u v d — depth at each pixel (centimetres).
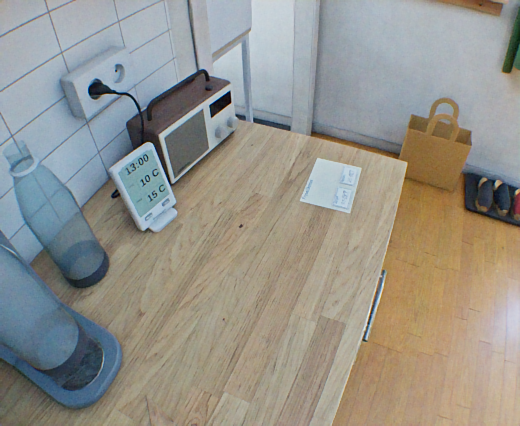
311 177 74.5
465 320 144.2
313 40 181.6
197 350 49.9
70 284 57.2
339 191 71.4
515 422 111.9
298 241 63.3
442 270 162.7
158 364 48.3
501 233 177.0
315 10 169.2
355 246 62.4
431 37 164.3
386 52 180.8
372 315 66.3
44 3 46.3
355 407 122.4
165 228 65.7
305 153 80.0
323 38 190.2
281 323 52.8
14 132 49.8
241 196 71.0
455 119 167.1
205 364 48.5
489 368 128.4
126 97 72.4
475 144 194.3
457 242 173.8
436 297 153.0
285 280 58.0
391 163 77.6
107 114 68.8
